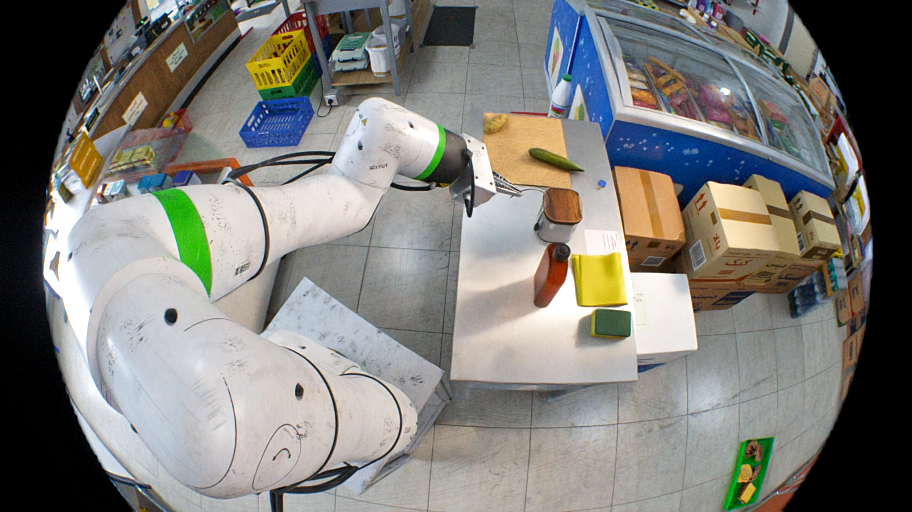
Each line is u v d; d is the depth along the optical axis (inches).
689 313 42.55
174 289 5.87
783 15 94.11
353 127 19.30
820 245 39.48
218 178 44.96
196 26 98.08
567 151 41.18
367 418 11.75
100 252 4.95
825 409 42.25
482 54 98.96
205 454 3.67
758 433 46.52
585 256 34.37
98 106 51.30
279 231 14.20
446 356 58.89
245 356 5.36
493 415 54.15
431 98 88.57
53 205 19.34
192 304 5.75
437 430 53.10
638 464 48.30
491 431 52.90
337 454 8.50
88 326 3.87
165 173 42.13
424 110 86.30
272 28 120.80
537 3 120.96
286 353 7.55
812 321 56.40
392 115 19.09
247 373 5.07
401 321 61.78
